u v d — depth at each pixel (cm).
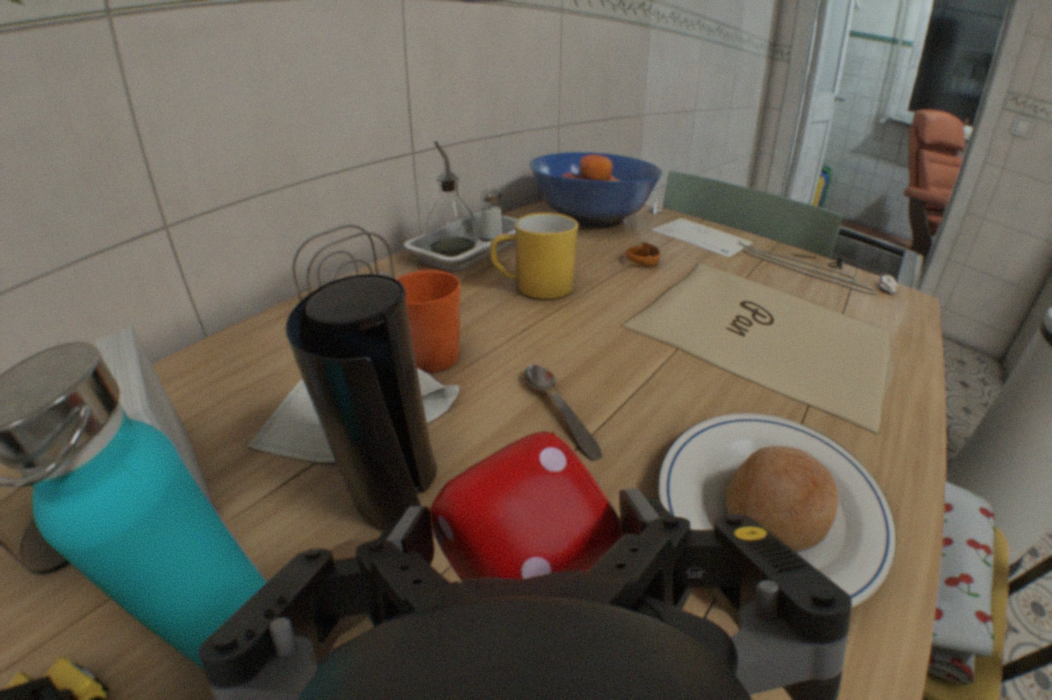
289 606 9.7
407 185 74.8
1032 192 146.7
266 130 52.8
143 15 35.5
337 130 60.9
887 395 46.4
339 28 53.8
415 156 73.6
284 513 33.8
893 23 258.4
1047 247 150.7
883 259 131.0
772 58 197.5
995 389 164.7
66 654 21.6
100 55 34.1
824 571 28.9
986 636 40.0
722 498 35.4
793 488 29.6
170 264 49.6
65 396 12.3
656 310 58.9
